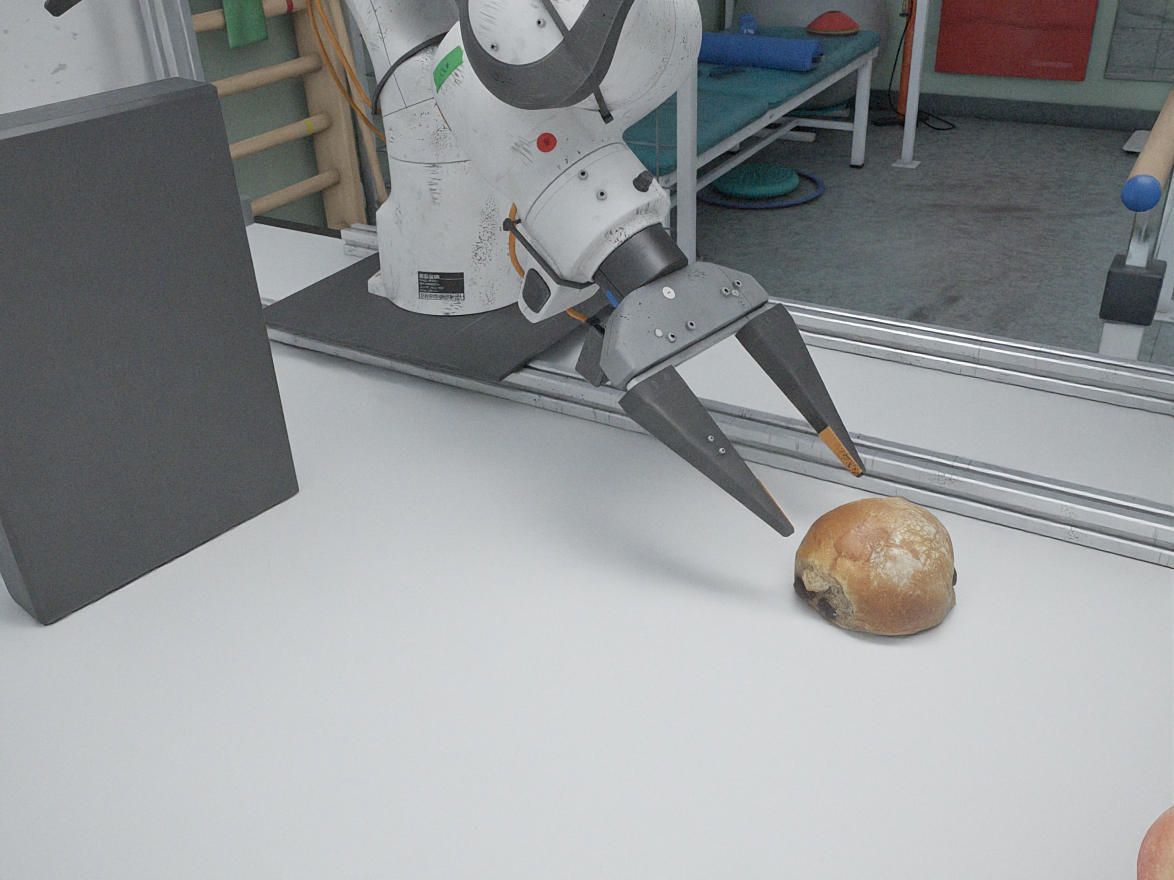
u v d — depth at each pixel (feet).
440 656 2.186
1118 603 2.242
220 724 2.046
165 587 2.422
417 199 3.253
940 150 14.363
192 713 2.075
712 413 2.804
